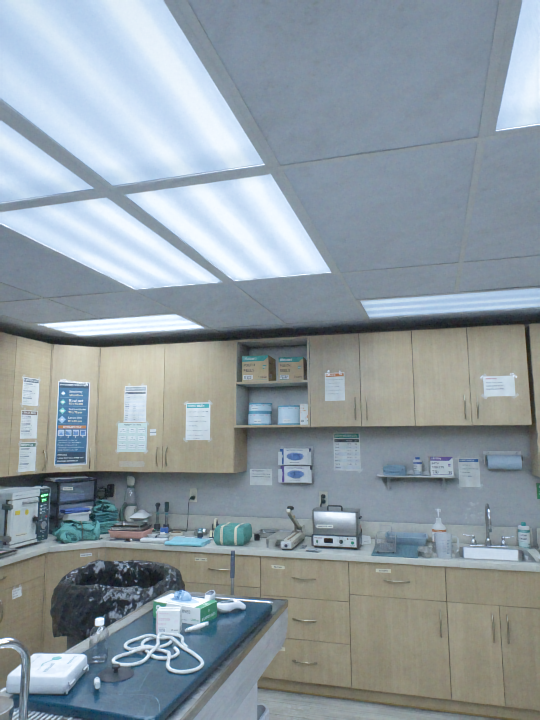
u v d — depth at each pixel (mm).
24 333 4607
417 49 1232
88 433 4628
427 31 1177
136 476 4866
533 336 3812
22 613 3733
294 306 3691
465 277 3035
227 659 1959
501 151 1679
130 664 1827
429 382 3963
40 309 3734
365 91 1381
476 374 3882
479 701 3345
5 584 3599
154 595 2805
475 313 3926
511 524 3985
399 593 3555
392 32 1179
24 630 3744
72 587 2836
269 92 1383
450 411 3896
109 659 1890
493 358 3865
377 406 4042
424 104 1437
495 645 3363
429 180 1868
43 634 3914
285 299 3500
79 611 2708
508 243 2488
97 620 1887
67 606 2778
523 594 3358
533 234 2378
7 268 2823
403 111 1468
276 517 4469
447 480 4147
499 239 2437
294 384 4414
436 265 2788
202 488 4679
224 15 1129
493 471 4067
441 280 3080
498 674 3337
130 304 3606
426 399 3953
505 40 1199
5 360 4071
